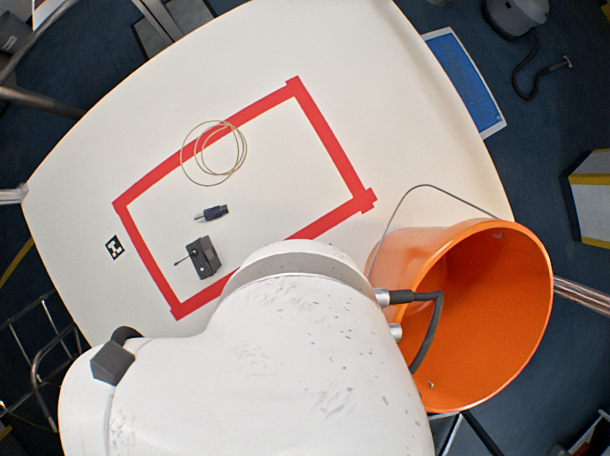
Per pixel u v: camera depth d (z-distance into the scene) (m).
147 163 0.509
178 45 0.478
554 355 1.596
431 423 1.579
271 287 0.093
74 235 0.517
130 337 0.088
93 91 1.202
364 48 0.499
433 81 0.514
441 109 0.522
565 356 1.616
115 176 0.508
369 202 0.540
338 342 0.067
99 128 0.491
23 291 1.322
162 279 0.540
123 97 0.486
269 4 0.476
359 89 0.511
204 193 0.523
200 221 0.530
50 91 1.167
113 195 0.512
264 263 0.113
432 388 0.346
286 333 0.070
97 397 0.052
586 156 1.307
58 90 1.174
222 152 0.515
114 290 0.538
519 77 1.303
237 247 0.539
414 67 0.508
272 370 0.059
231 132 0.511
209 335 0.079
